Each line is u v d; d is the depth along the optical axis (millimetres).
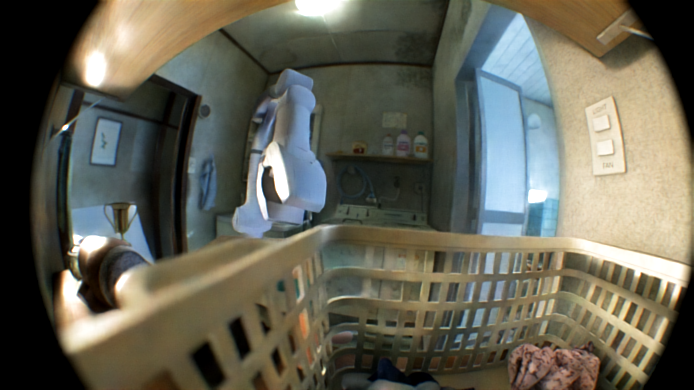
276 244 108
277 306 96
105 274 104
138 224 1075
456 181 965
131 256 166
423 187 1617
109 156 792
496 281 190
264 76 1739
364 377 189
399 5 889
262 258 84
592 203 174
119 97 182
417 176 1640
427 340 1039
